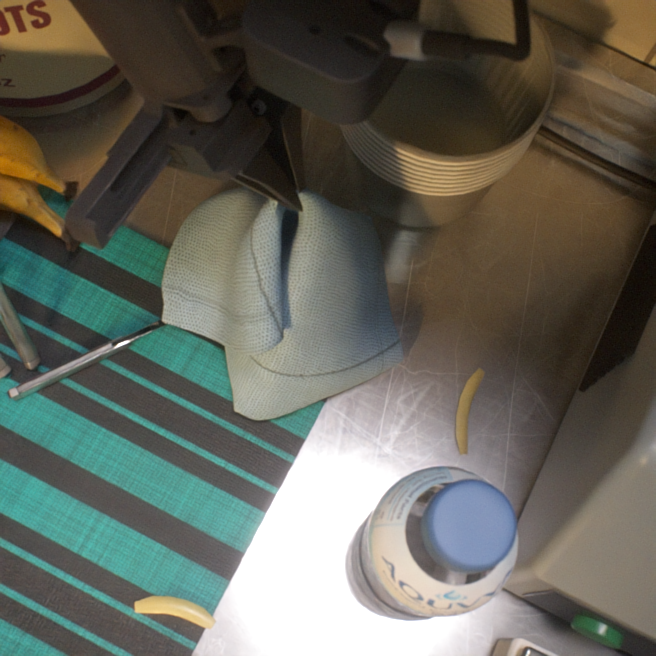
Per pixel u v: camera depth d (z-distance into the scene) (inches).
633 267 22.36
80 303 22.83
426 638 21.22
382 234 24.08
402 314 23.48
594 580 17.69
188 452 21.96
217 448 22.04
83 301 22.85
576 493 17.43
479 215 24.45
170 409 22.22
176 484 21.72
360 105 12.21
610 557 17.08
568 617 20.26
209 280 22.16
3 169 20.80
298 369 20.56
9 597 20.71
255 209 19.66
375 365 22.18
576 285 24.08
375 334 22.04
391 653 21.07
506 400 23.02
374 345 22.02
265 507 21.72
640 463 15.33
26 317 22.62
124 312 22.84
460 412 22.61
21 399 22.02
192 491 21.70
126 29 13.19
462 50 11.40
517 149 20.37
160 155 14.65
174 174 24.13
